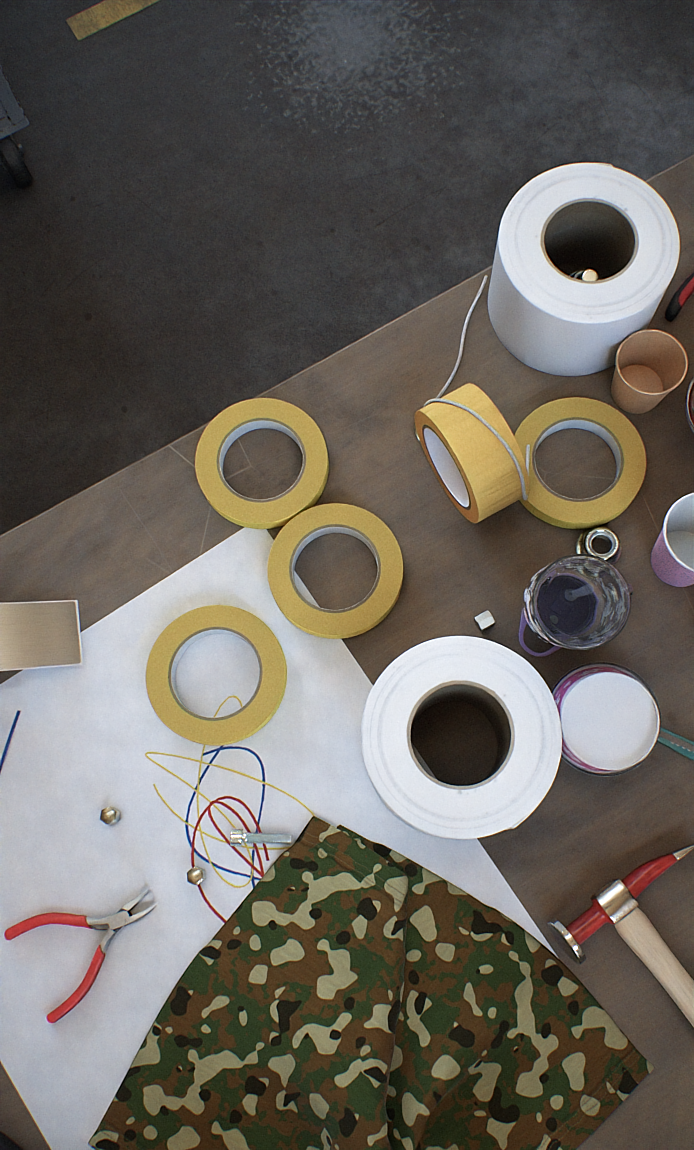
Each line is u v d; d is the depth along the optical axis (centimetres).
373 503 95.7
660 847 87.7
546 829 88.2
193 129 196.5
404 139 194.9
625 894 84.1
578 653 91.8
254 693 89.7
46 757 90.6
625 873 87.2
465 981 84.8
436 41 200.1
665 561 88.3
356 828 88.5
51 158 195.7
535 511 93.7
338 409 98.0
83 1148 82.9
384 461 96.7
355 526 93.3
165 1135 82.6
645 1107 82.8
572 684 83.6
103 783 90.0
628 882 84.9
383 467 96.5
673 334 99.1
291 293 187.6
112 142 196.2
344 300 187.1
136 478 96.8
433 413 87.2
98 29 202.6
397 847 88.1
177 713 89.5
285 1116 82.8
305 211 191.6
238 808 89.2
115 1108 83.2
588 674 83.5
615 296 88.6
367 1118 78.9
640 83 196.8
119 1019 85.3
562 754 87.1
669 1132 82.2
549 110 195.7
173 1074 83.8
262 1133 82.5
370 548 94.1
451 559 94.2
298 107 197.1
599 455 96.3
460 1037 82.2
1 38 202.9
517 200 91.1
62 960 86.5
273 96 197.8
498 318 96.8
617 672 83.1
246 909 86.8
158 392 183.5
